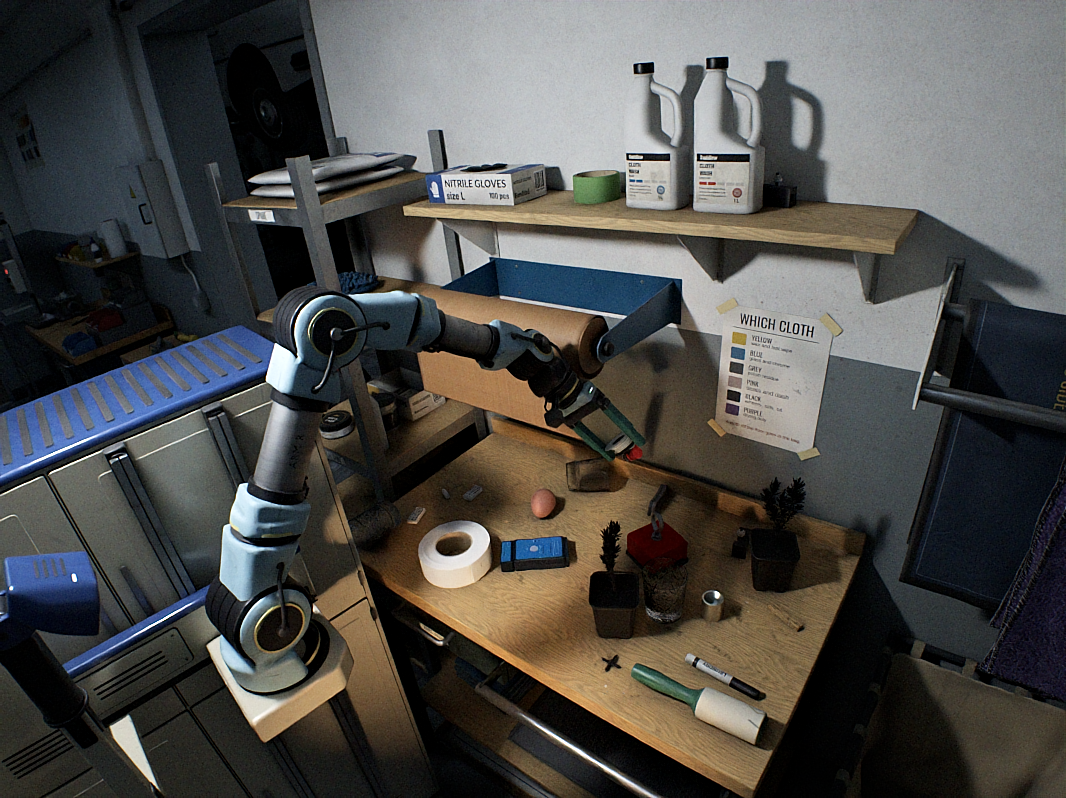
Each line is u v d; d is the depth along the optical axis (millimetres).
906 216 875
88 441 760
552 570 1281
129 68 2297
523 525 1418
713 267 1153
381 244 1788
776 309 1138
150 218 2519
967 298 922
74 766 850
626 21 1062
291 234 9408
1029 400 776
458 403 1817
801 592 1157
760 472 1322
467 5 1246
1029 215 817
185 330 3146
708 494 1400
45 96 3134
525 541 1324
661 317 1235
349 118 1631
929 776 1301
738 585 1192
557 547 1297
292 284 6758
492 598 1228
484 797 1703
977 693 1168
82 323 3353
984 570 919
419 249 1693
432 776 1510
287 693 815
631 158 1030
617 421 1036
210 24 2200
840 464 1194
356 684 1225
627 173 1050
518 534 1392
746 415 1278
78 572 546
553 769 1527
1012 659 803
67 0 2458
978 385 815
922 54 812
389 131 1559
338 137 1661
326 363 757
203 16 2001
